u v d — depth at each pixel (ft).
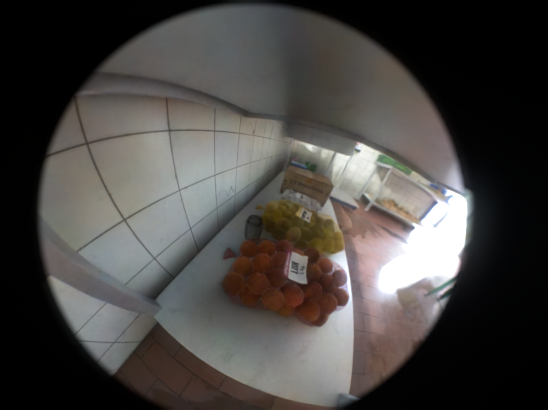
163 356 0.673
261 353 0.609
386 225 3.876
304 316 0.677
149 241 0.748
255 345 0.660
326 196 2.550
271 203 1.854
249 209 2.226
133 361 0.489
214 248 1.423
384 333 0.857
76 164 0.211
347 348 0.568
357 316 1.204
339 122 0.516
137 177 0.531
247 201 2.613
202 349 0.578
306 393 0.326
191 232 1.229
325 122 0.628
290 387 0.381
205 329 0.711
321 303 0.744
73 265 0.182
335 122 0.546
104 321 0.373
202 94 0.464
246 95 0.452
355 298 1.466
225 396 0.475
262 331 0.759
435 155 0.175
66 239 0.216
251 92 0.407
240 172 1.788
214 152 1.090
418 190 3.401
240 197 2.169
